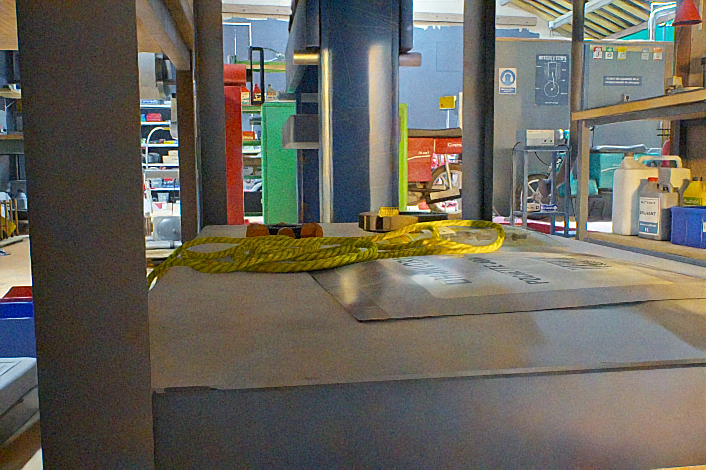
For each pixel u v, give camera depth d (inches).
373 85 38.60
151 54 86.10
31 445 34.88
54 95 7.78
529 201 305.12
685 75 140.67
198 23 33.35
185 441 8.53
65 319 8.06
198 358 9.85
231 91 93.85
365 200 39.21
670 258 109.83
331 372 9.12
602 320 12.11
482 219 36.63
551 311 12.91
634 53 305.47
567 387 9.26
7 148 218.42
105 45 7.81
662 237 121.19
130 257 8.10
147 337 8.23
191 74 60.02
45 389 8.11
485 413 9.11
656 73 308.08
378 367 9.33
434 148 222.72
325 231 30.31
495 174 301.37
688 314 12.55
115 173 7.97
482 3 35.41
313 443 8.79
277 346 10.49
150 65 85.90
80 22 7.74
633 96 307.53
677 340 10.66
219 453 8.61
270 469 8.74
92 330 8.12
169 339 10.99
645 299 13.49
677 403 9.54
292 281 16.66
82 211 7.96
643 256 20.84
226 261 20.46
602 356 9.79
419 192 231.70
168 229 154.04
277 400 8.66
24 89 7.73
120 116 7.91
